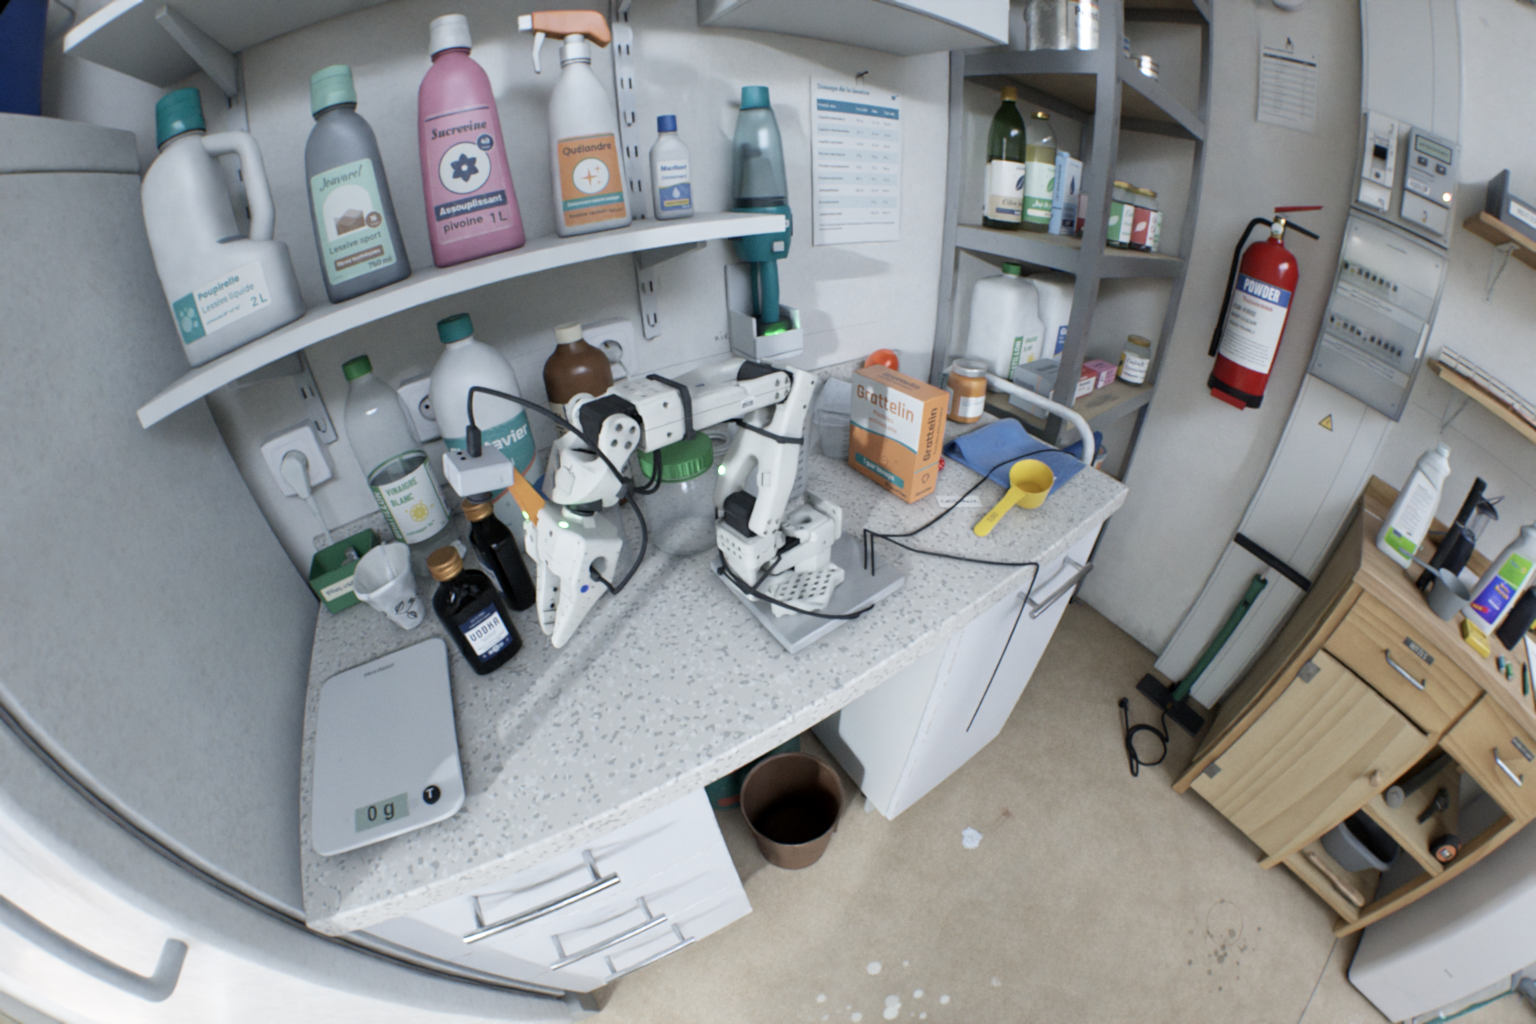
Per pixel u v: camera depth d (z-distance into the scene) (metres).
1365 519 0.636
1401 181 0.368
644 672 0.470
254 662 0.364
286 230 0.384
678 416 0.321
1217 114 0.698
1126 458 1.323
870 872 1.012
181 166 0.191
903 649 0.483
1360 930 0.501
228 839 0.214
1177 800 1.020
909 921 0.908
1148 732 1.207
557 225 0.473
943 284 1.005
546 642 0.499
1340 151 0.486
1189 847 0.906
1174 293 1.011
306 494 0.503
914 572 0.568
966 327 1.136
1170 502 1.255
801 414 0.406
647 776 0.383
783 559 0.492
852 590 0.529
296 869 0.278
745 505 0.435
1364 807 0.537
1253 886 0.758
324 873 0.271
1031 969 0.771
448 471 0.271
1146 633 1.447
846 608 0.509
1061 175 0.880
